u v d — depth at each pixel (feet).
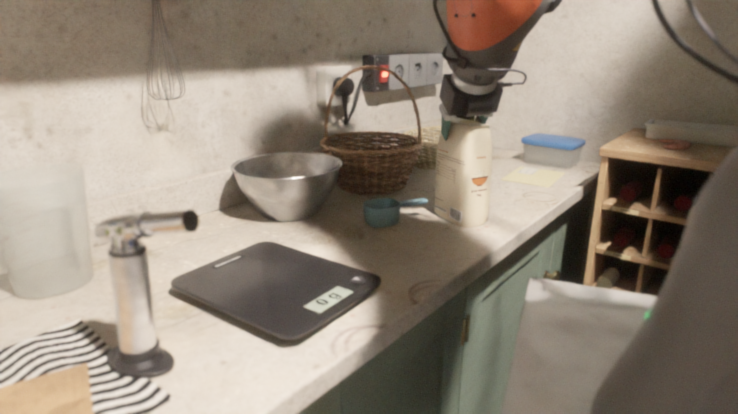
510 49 2.254
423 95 4.753
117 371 1.557
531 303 1.741
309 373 1.585
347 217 2.948
